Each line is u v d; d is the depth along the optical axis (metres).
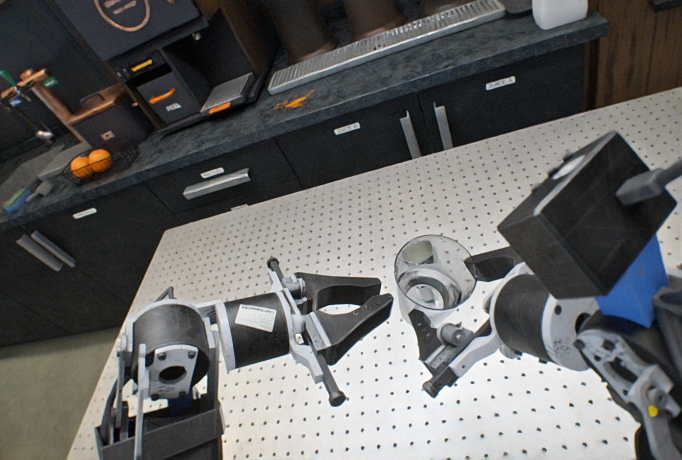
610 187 0.159
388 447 0.551
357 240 0.856
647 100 0.822
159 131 1.263
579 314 0.225
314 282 0.368
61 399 1.897
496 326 0.264
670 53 1.059
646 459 0.203
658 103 0.804
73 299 1.786
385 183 0.952
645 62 1.084
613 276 0.149
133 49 1.069
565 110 1.000
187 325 0.292
